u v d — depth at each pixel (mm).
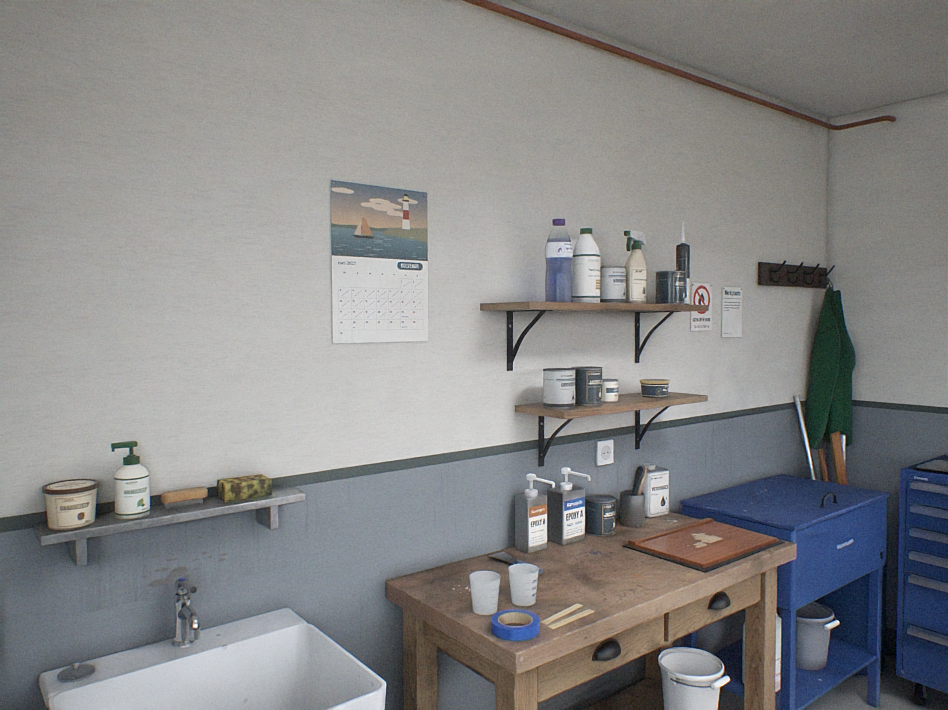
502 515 2199
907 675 2805
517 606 1756
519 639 1567
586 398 2186
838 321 3299
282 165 1724
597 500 2343
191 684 1505
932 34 2422
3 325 1382
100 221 1481
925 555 2725
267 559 1730
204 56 1602
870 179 3291
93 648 1497
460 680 2116
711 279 2858
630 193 2531
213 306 1631
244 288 1675
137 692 1440
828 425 3306
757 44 2503
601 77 2418
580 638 1631
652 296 2627
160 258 1557
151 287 1547
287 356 1747
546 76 2259
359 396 1875
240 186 1661
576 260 2180
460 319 2075
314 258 1783
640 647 1858
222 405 1651
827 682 2610
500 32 2136
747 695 2282
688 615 1988
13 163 1384
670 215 2679
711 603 2048
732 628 3032
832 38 2453
